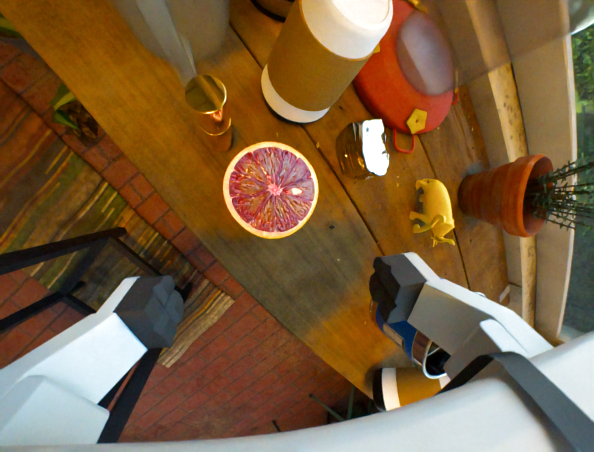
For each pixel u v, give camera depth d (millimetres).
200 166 159
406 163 220
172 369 993
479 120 244
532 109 215
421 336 170
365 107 190
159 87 133
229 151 164
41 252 382
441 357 209
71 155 635
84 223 710
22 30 94
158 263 852
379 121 163
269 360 1171
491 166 274
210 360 1053
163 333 52
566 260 292
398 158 215
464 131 239
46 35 100
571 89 175
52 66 106
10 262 311
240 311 1041
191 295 935
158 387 990
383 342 279
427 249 262
